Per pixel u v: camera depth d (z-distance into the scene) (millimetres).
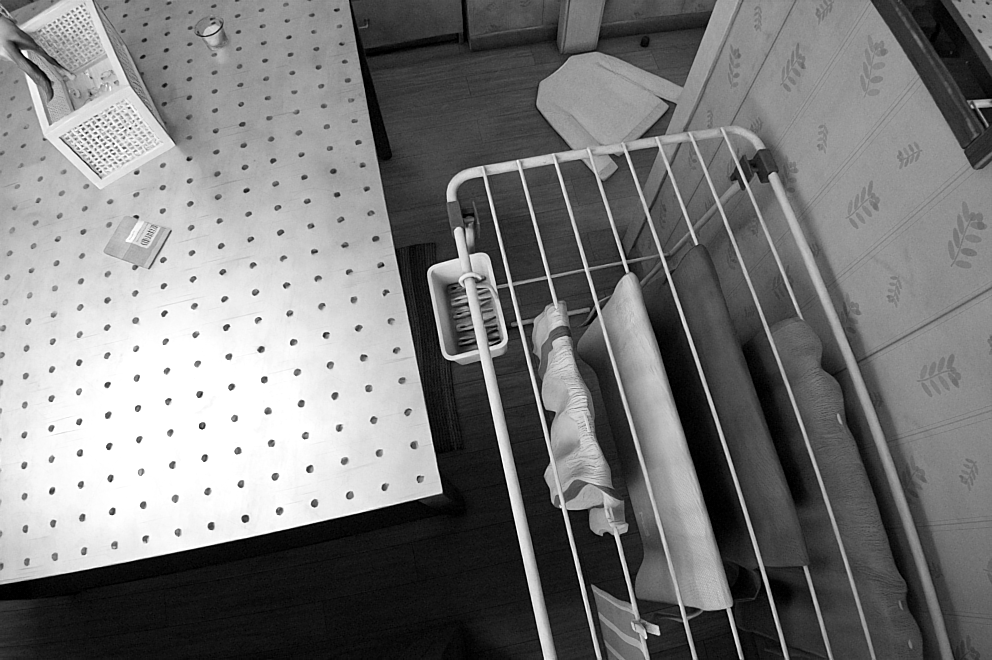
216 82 1045
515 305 825
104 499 802
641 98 2049
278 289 907
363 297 903
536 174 1969
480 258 972
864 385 793
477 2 1948
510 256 1870
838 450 766
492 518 1611
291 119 1014
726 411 836
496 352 955
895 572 697
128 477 813
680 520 758
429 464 821
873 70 695
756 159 929
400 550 1583
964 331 644
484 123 2037
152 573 1349
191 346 877
